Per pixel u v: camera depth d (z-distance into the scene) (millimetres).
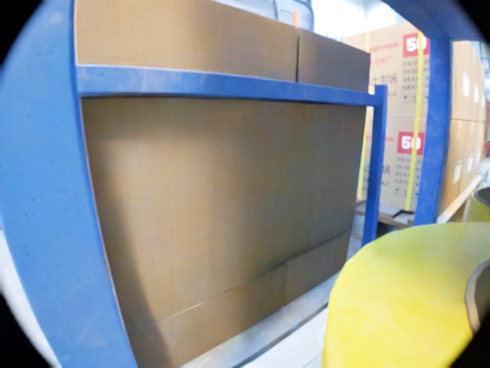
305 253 496
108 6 205
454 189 770
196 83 255
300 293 522
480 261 168
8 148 78
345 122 477
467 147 830
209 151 308
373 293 150
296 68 373
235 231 366
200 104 287
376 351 107
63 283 98
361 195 878
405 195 746
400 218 736
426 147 454
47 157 88
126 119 242
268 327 447
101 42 210
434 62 412
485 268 155
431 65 417
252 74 321
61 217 94
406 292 147
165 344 334
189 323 352
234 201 351
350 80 458
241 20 293
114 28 214
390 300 142
